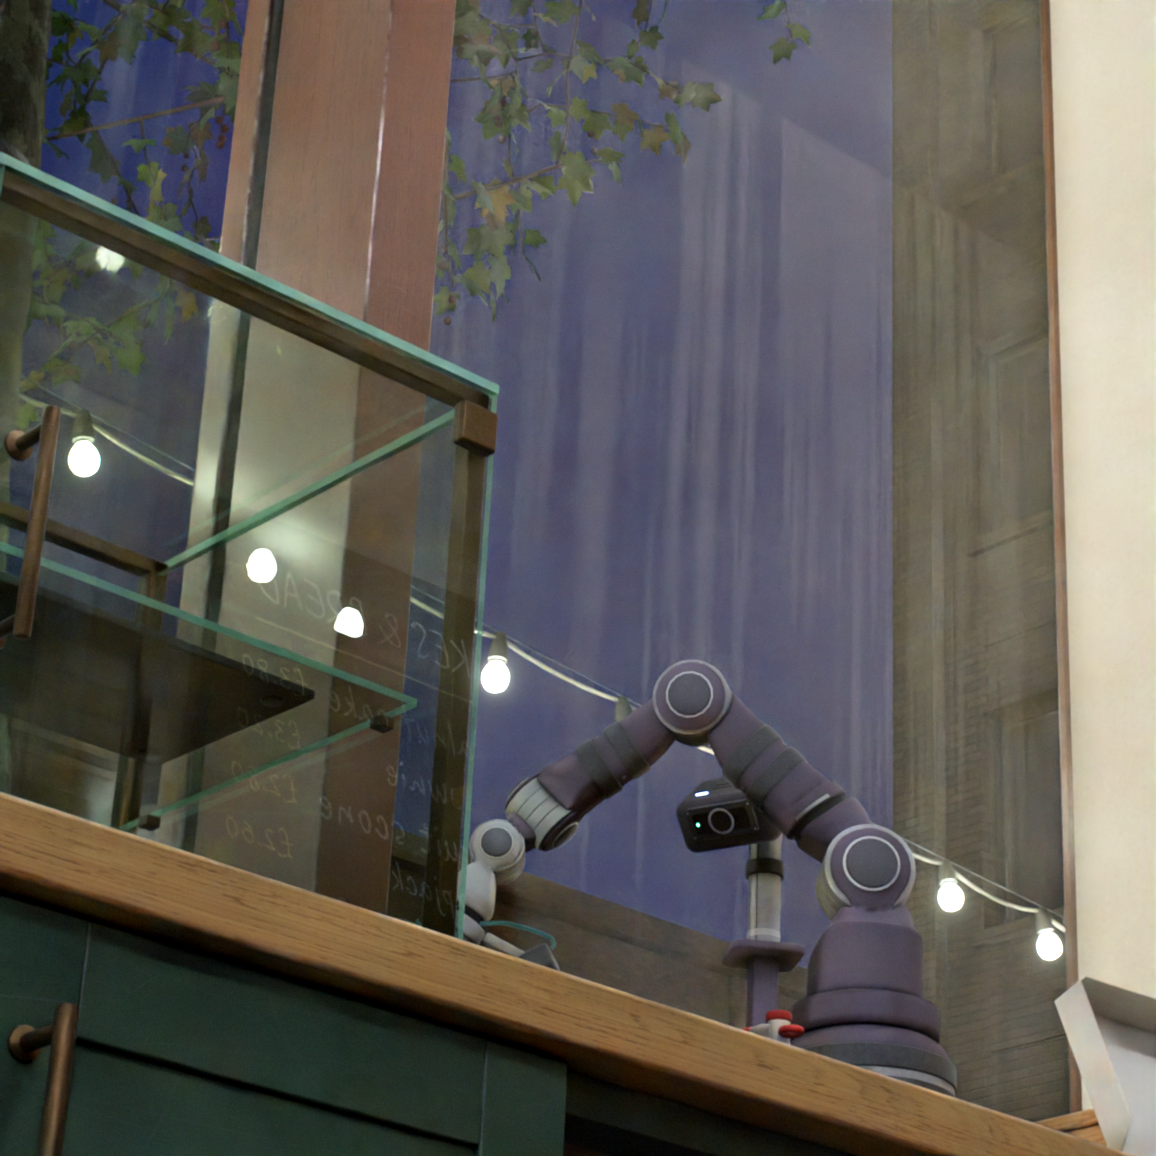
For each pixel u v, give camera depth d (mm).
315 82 2820
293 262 2740
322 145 2769
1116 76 3747
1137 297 3592
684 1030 1690
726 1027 1714
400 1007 1583
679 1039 1685
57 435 1684
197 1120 1478
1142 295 3587
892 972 2157
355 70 2767
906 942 2175
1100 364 3604
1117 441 3540
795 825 2231
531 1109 1621
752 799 2250
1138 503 3482
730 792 2537
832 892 2199
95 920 1474
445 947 1588
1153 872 3285
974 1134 1833
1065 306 3683
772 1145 1767
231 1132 1490
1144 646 3403
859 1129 1766
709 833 2540
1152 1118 2378
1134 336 3575
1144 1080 2409
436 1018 1598
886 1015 2129
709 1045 1700
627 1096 1700
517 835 2259
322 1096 1528
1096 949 3312
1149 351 3547
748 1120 1755
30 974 1431
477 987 1595
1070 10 3854
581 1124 1685
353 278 2647
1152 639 3397
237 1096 1499
